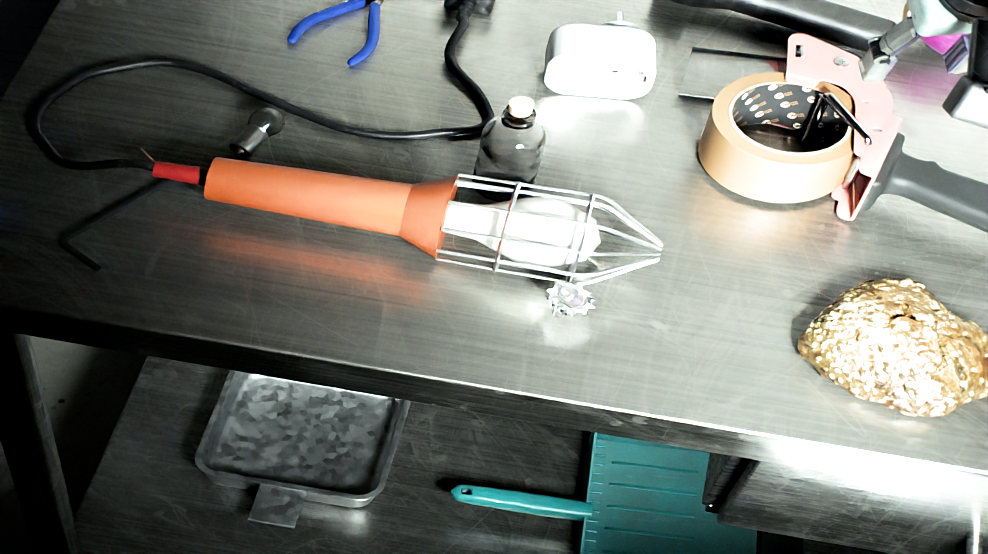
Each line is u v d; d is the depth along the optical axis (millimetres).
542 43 1235
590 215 1046
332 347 1041
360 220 1064
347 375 1047
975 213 1113
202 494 1669
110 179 1110
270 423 1729
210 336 1037
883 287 1081
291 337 1042
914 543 1146
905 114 1225
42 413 1249
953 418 1053
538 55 1227
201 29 1209
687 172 1166
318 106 1172
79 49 1184
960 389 1048
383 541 1656
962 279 1128
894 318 1053
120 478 1672
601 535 1681
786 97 1170
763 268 1117
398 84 1193
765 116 1190
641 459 1744
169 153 1130
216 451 1698
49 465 1324
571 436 1757
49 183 1103
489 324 1064
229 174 1063
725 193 1157
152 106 1156
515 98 1060
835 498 1104
